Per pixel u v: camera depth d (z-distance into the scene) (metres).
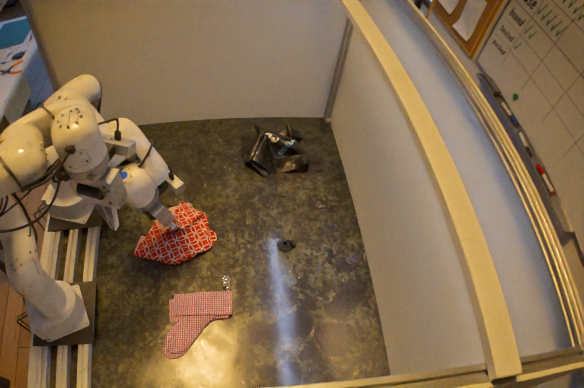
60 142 0.508
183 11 0.892
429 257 0.765
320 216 1.175
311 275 1.102
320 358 1.017
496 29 1.179
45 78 2.714
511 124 1.213
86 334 0.986
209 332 1.035
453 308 0.687
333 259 1.122
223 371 0.999
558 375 0.374
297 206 1.185
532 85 1.077
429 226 0.751
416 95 0.458
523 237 0.470
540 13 0.966
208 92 1.201
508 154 0.451
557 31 0.921
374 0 0.772
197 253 1.097
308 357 1.017
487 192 0.543
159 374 0.992
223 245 1.129
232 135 1.290
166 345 1.012
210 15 0.915
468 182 0.592
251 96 1.231
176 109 1.258
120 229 1.143
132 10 0.862
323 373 1.003
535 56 1.026
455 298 0.678
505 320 0.342
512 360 0.327
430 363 0.786
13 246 0.757
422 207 0.770
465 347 0.651
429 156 0.414
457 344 0.678
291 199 1.194
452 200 0.391
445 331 0.721
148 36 0.960
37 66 2.798
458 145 0.600
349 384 0.334
